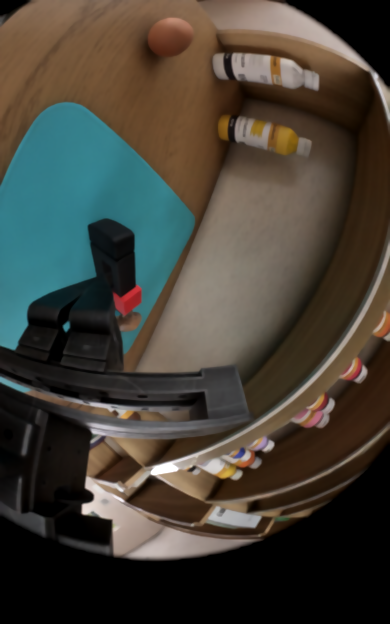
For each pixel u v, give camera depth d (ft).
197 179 0.879
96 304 0.258
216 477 0.835
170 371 1.443
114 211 0.561
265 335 0.960
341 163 0.537
